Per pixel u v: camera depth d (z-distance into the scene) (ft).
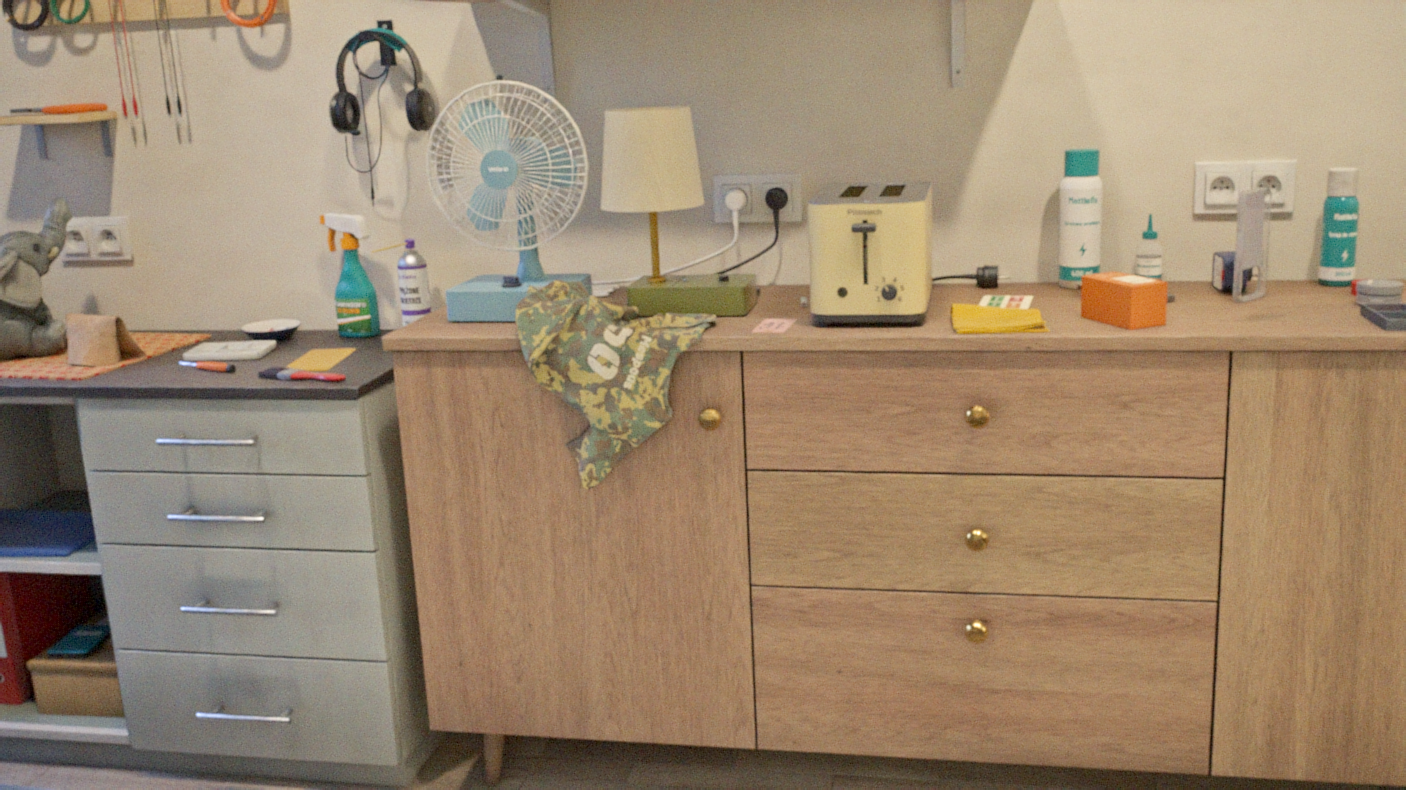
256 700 7.721
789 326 6.804
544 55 7.923
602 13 7.845
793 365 6.646
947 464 6.620
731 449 6.813
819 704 7.064
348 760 7.701
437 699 7.498
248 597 7.562
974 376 6.489
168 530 7.555
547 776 7.876
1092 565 6.605
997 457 6.564
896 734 7.022
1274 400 6.250
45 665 8.234
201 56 8.379
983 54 7.500
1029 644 6.765
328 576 7.431
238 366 7.708
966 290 7.536
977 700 6.891
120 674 7.937
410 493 7.218
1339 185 7.058
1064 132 7.519
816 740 7.118
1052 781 7.585
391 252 8.456
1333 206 7.086
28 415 8.949
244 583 7.545
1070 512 6.561
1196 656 6.617
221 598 7.598
